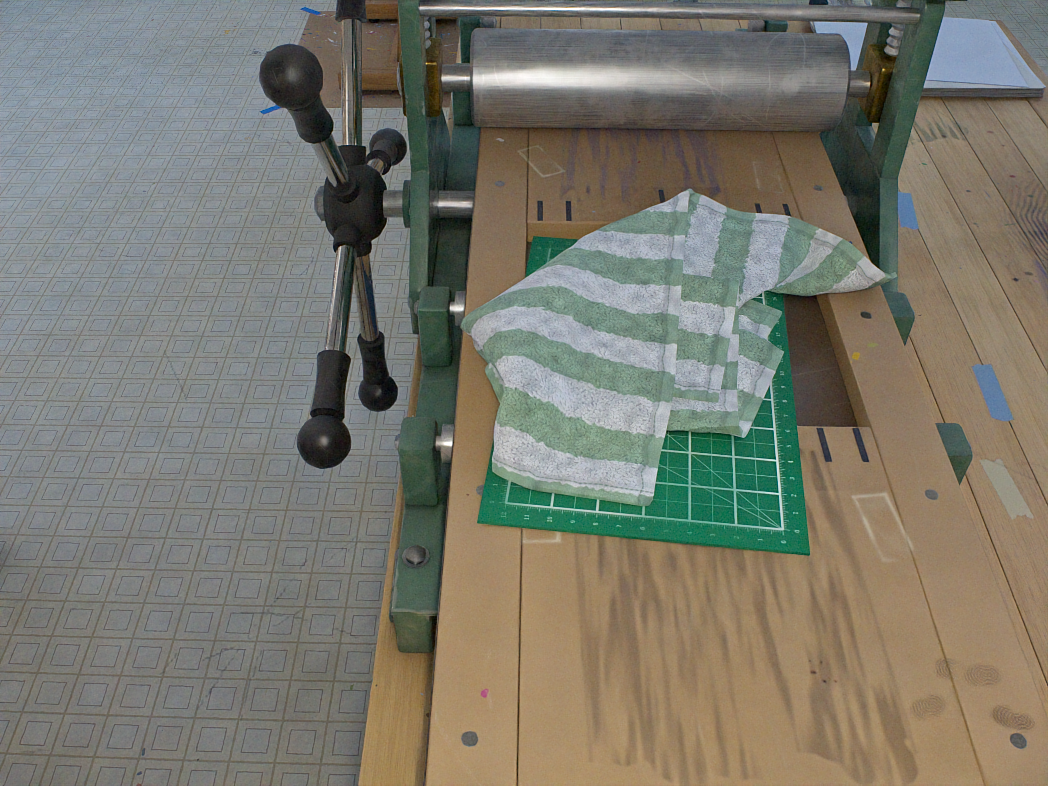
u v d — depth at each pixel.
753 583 0.512
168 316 2.317
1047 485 0.765
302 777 1.515
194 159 2.827
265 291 2.385
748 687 0.469
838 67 0.776
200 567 1.800
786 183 0.788
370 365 1.033
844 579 0.514
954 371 0.860
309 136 0.732
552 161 0.811
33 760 1.529
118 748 1.546
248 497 1.920
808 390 0.644
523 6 0.725
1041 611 0.681
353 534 1.856
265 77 0.652
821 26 1.334
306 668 1.652
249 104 3.062
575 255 0.639
